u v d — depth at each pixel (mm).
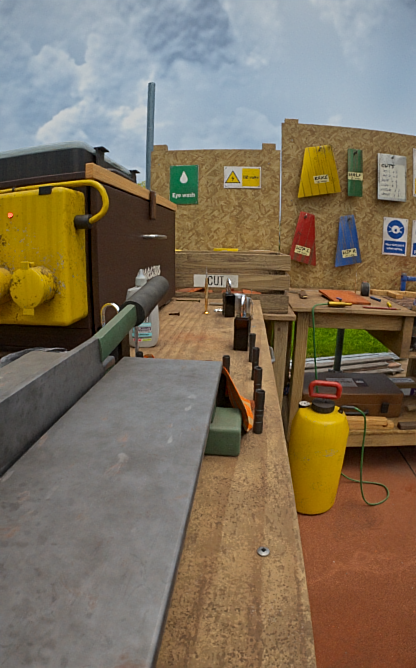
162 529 133
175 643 138
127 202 655
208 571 187
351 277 1899
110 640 82
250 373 520
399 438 1479
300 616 153
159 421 225
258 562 193
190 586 175
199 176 1849
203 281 1211
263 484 272
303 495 1279
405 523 1195
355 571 999
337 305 1356
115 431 210
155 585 105
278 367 1254
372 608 843
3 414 165
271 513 238
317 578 988
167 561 116
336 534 1183
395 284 1880
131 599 98
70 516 135
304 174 1755
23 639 76
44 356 345
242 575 184
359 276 1893
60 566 108
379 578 955
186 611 158
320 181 1754
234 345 627
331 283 1919
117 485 159
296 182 1807
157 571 111
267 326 1924
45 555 112
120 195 614
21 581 98
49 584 99
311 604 888
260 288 1199
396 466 1582
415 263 1839
